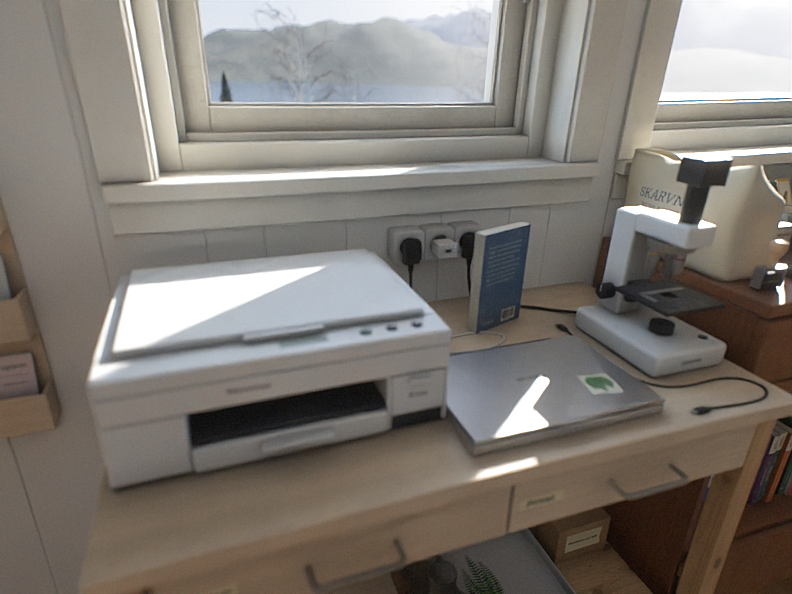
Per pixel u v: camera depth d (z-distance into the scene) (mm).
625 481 774
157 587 558
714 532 948
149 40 848
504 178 1044
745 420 791
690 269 1022
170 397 586
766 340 894
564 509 751
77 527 1056
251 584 602
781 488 1266
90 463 1012
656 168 1058
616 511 1281
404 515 645
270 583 611
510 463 673
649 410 767
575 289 1206
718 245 949
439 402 724
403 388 693
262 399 628
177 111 925
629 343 893
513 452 692
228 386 605
